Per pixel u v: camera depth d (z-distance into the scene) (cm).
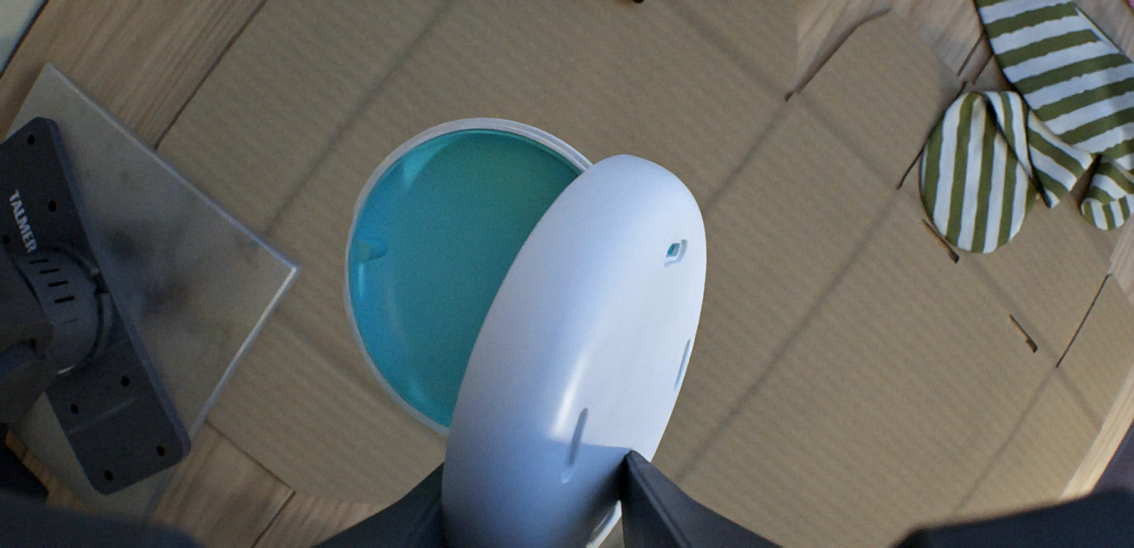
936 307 38.5
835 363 38.1
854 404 38.4
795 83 37.2
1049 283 39.2
